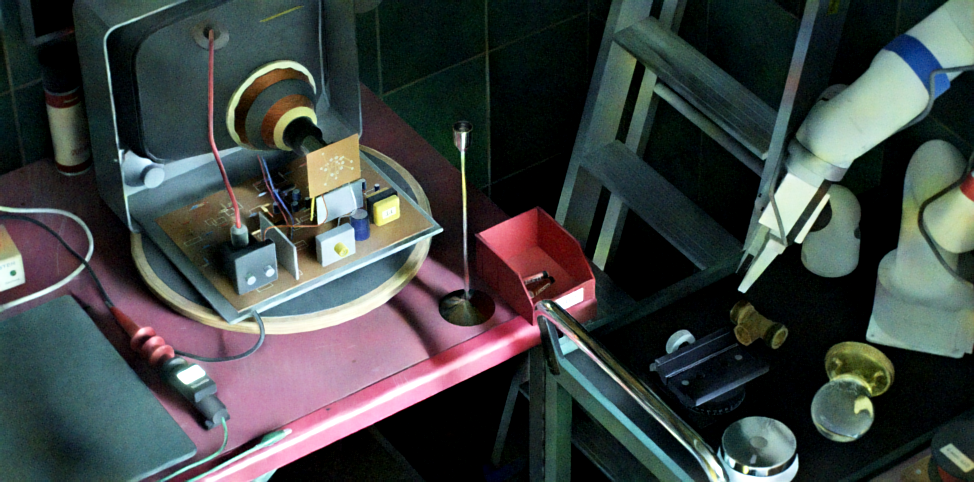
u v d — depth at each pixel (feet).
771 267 10.723
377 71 12.293
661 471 9.784
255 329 10.251
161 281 10.461
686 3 12.102
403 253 10.570
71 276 10.643
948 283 10.189
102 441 9.831
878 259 10.752
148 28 10.168
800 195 9.699
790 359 10.264
